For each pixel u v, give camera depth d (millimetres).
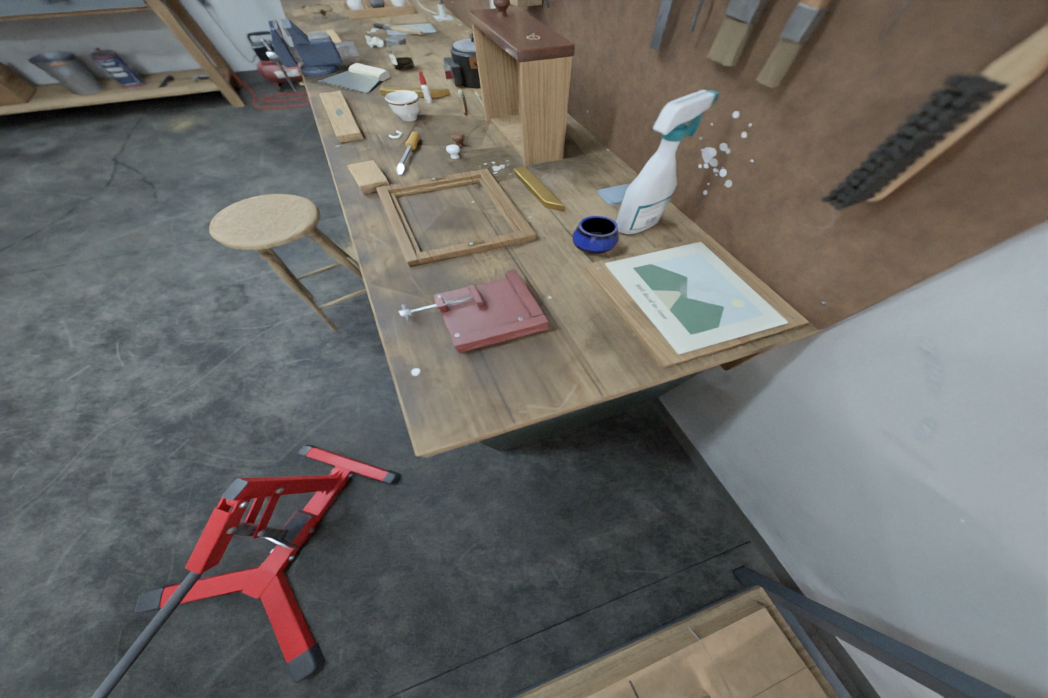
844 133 416
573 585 1052
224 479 1211
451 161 829
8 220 1971
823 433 666
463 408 481
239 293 1684
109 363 1463
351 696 914
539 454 1269
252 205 1145
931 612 621
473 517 1152
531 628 995
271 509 907
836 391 601
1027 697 530
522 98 671
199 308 1631
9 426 1309
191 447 1271
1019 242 342
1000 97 292
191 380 1422
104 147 2412
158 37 2609
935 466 506
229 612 1009
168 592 1004
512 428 486
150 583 1045
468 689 924
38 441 1278
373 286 605
